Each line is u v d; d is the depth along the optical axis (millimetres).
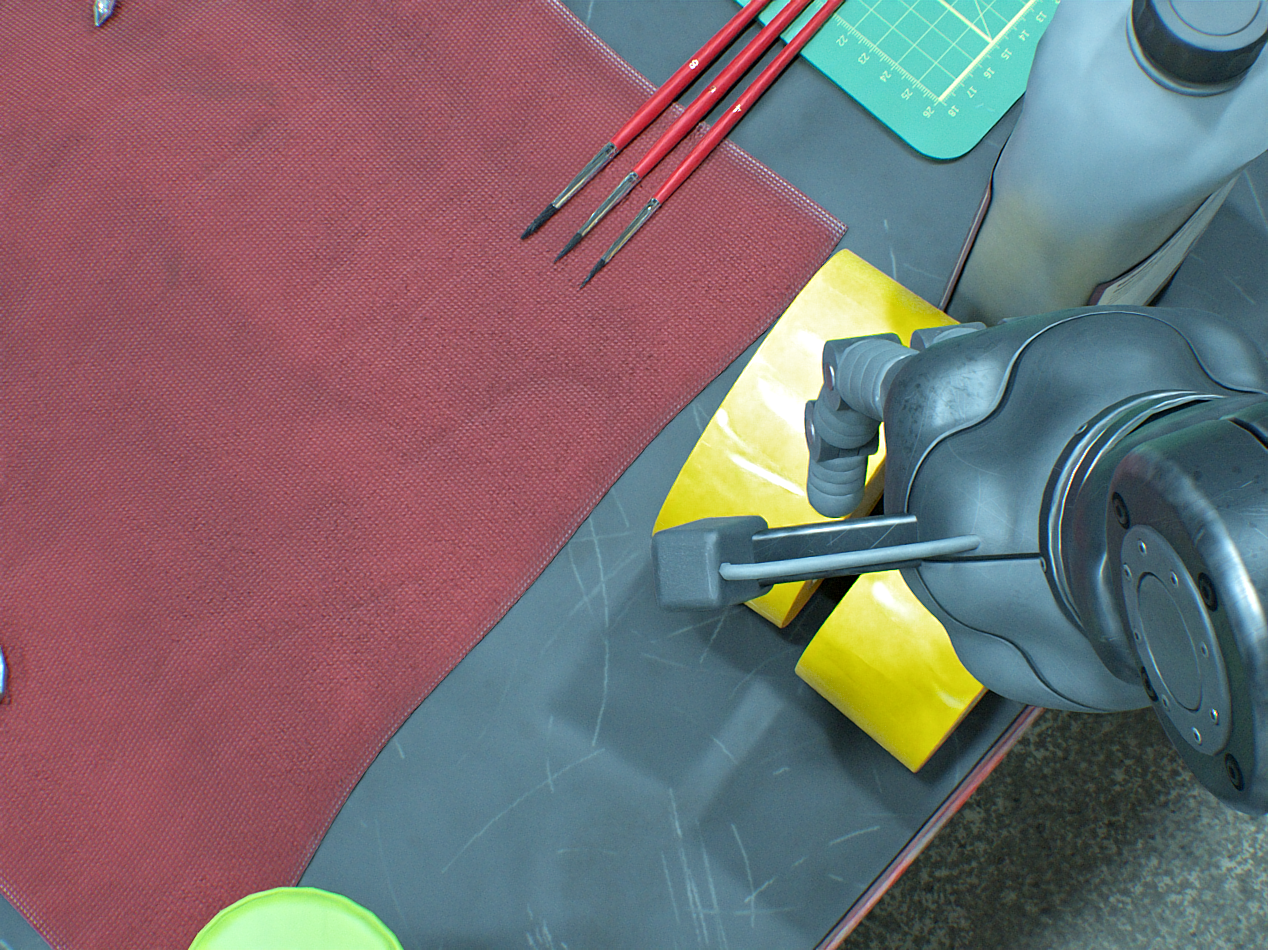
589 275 1020
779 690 986
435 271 1020
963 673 887
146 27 1041
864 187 1037
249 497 995
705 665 987
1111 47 840
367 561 991
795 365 900
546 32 1046
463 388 1009
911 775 980
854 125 1043
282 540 992
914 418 671
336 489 997
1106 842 1959
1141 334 661
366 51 1042
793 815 974
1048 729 1979
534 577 991
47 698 973
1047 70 846
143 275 1015
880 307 918
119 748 970
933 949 1934
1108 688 664
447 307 1017
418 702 978
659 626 990
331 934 747
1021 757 1973
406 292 1018
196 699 975
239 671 978
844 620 899
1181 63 816
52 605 982
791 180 1036
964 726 985
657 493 1003
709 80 1045
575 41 1046
